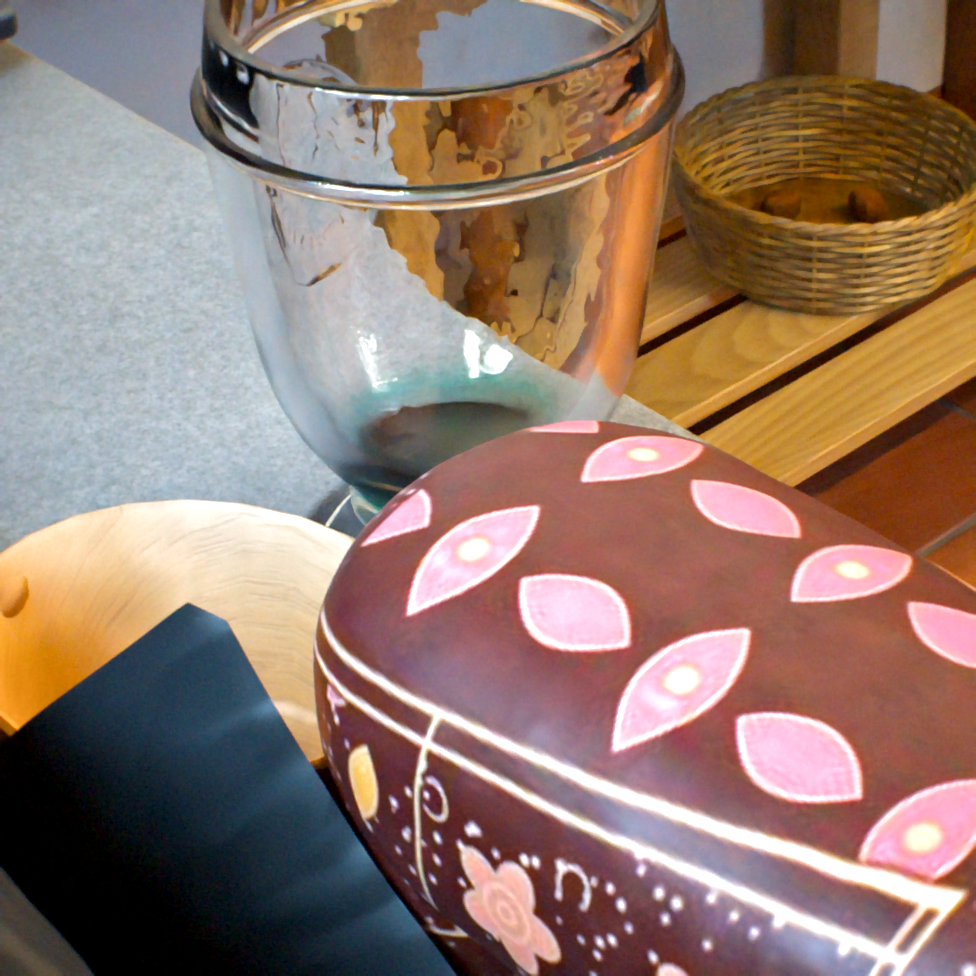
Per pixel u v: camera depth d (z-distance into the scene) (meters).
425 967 0.355
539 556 0.340
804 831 0.296
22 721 0.439
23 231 0.621
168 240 0.614
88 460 0.536
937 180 1.900
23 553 0.438
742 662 0.317
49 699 0.448
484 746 0.324
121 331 0.579
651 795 0.307
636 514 0.346
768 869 0.295
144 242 0.614
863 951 0.284
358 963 0.360
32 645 0.443
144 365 0.567
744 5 2.067
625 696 0.317
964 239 1.795
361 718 0.341
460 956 0.360
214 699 0.359
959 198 1.752
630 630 0.325
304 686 0.456
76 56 1.613
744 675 0.315
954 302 1.804
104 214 0.626
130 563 0.450
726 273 1.814
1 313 0.588
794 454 1.651
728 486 0.354
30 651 0.443
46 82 0.691
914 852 0.289
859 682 0.313
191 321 0.582
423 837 0.338
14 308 0.590
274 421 0.546
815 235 1.730
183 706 0.362
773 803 0.299
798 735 0.306
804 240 1.738
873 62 2.102
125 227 0.620
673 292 1.826
